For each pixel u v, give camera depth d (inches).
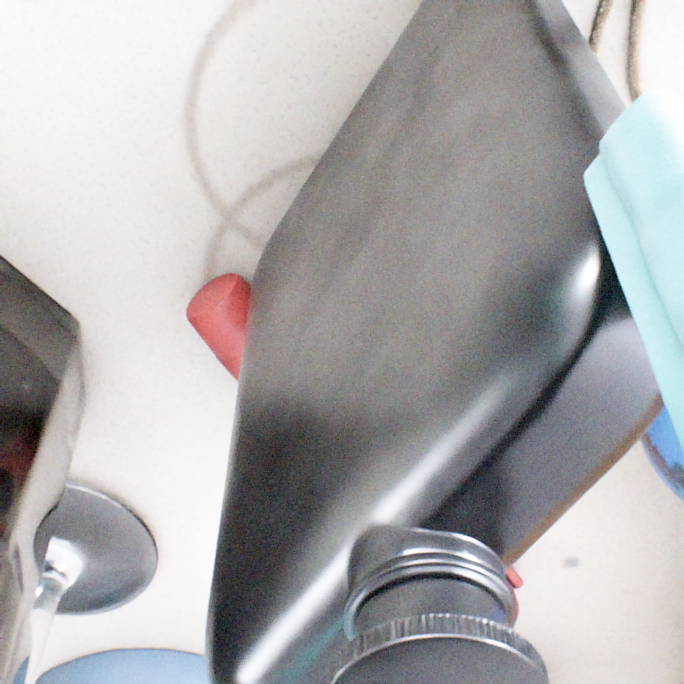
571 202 4.14
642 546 11.79
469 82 5.76
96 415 10.62
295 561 4.94
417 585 4.15
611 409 3.99
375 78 7.91
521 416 4.01
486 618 4.09
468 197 4.95
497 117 5.15
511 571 11.69
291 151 8.88
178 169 8.98
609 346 3.90
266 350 7.19
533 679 3.92
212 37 8.29
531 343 3.96
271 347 7.10
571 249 3.99
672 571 12.04
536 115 4.86
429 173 5.66
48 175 9.01
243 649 5.15
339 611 4.69
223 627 5.41
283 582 4.98
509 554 4.45
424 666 3.85
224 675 5.29
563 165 4.37
